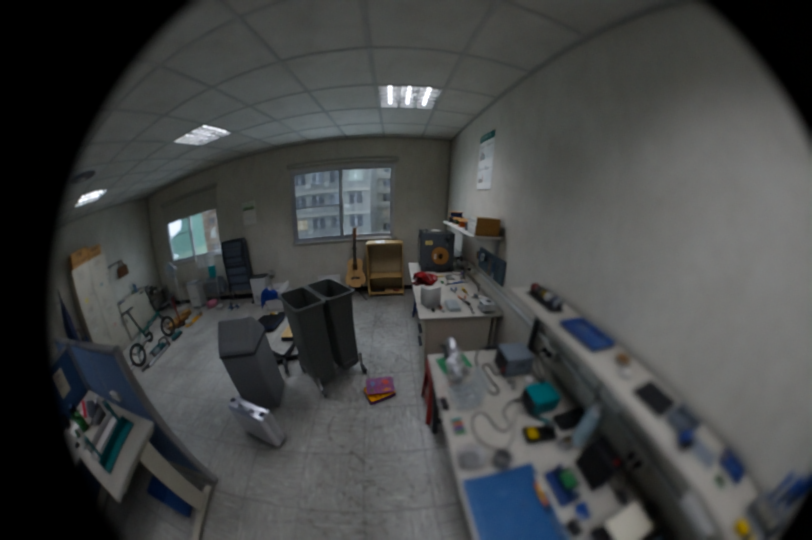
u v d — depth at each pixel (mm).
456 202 3200
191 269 2934
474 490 676
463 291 2332
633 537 350
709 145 289
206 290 3230
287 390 1852
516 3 401
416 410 1870
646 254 654
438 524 1037
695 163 367
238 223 2959
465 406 1047
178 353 1852
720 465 247
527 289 1292
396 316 3323
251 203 2891
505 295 1882
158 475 375
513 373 1232
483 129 1986
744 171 205
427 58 979
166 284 2785
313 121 1921
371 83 1287
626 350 767
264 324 2657
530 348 1467
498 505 621
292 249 3469
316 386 1969
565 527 516
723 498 165
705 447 317
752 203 215
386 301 3753
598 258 904
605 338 832
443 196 3672
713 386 385
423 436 1641
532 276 1470
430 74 1207
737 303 320
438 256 2779
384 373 2251
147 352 1608
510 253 1749
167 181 1755
